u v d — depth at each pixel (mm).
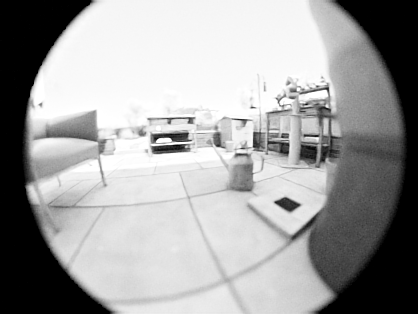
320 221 317
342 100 226
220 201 756
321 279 180
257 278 254
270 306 156
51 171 308
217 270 299
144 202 704
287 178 1051
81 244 271
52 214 333
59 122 541
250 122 2909
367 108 144
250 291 214
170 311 150
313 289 162
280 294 184
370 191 143
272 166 1461
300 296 157
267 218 529
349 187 210
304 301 138
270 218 509
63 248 201
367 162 162
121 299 143
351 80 167
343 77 192
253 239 430
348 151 236
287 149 2215
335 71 217
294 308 130
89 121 707
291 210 571
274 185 935
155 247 378
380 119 116
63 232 272
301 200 607
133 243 374
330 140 1362
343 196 227
